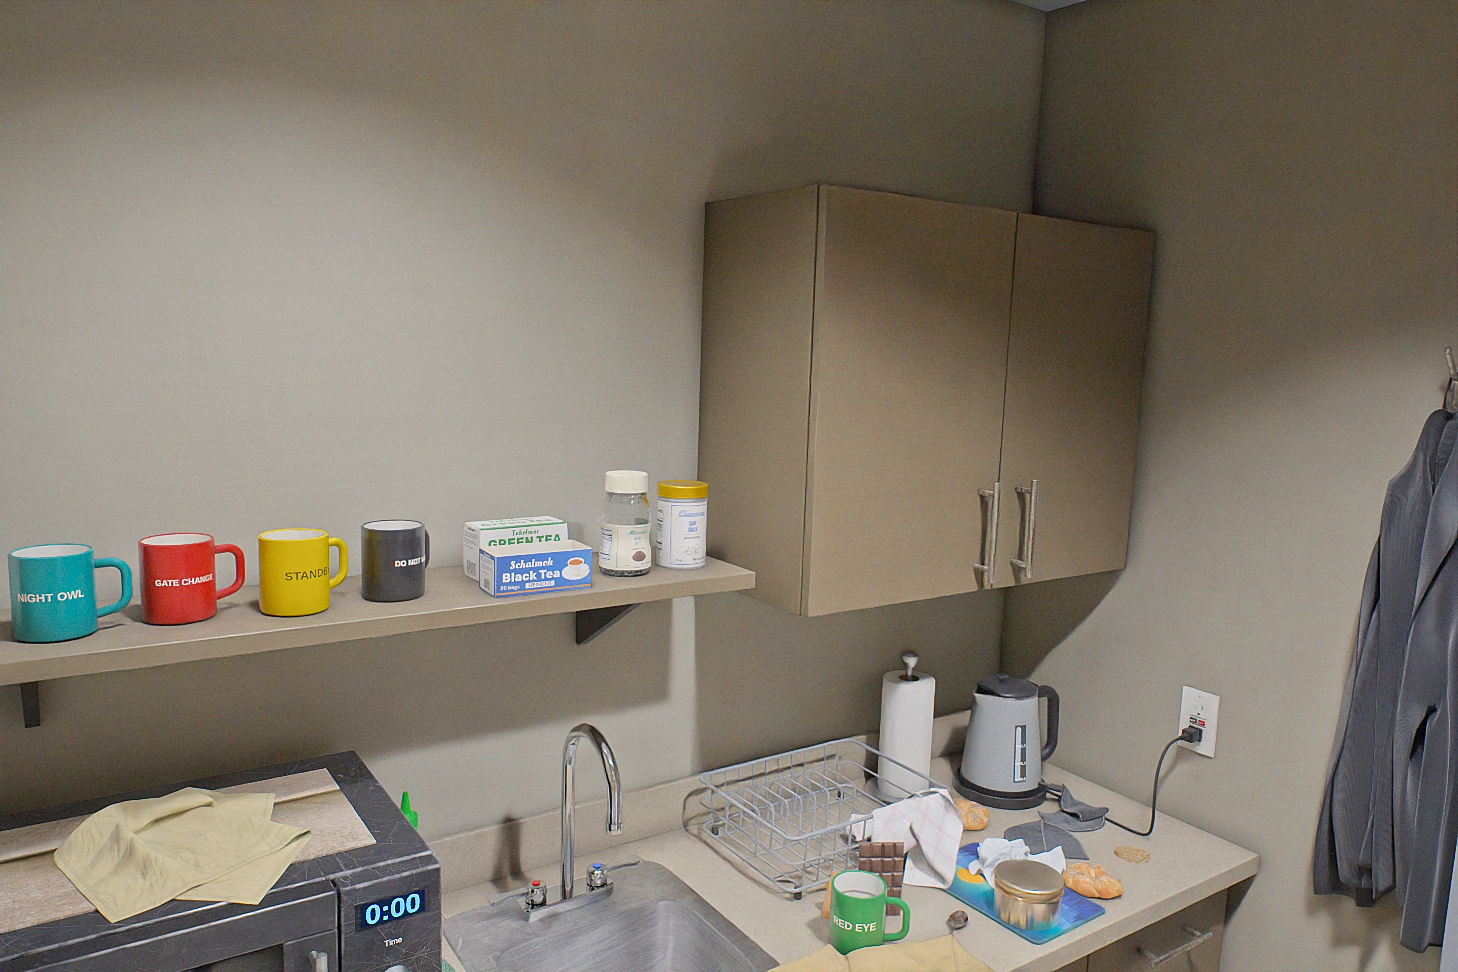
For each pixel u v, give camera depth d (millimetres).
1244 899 1881
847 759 2081
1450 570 1526
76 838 1154
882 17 1900
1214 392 1879
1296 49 1729
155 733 1375
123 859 1128
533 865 1708
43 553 1182
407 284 1483
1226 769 1896
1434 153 1570
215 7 1303
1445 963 1205
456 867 1630
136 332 1302
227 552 1396
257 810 1267
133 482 1322
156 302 1310
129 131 1270
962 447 1709
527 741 1688
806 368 1538
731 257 1683
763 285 1615
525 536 1503
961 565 1745
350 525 1482
